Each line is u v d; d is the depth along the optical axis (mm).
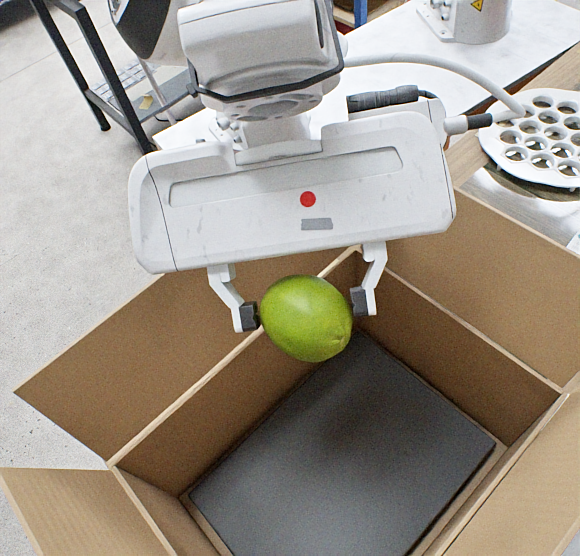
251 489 540
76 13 1524
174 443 477
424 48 1052
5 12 3235
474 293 425
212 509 534
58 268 1925
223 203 293
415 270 465
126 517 373
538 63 974
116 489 396
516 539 283
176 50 341
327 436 561
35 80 2718
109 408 394
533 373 415
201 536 512
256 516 524
